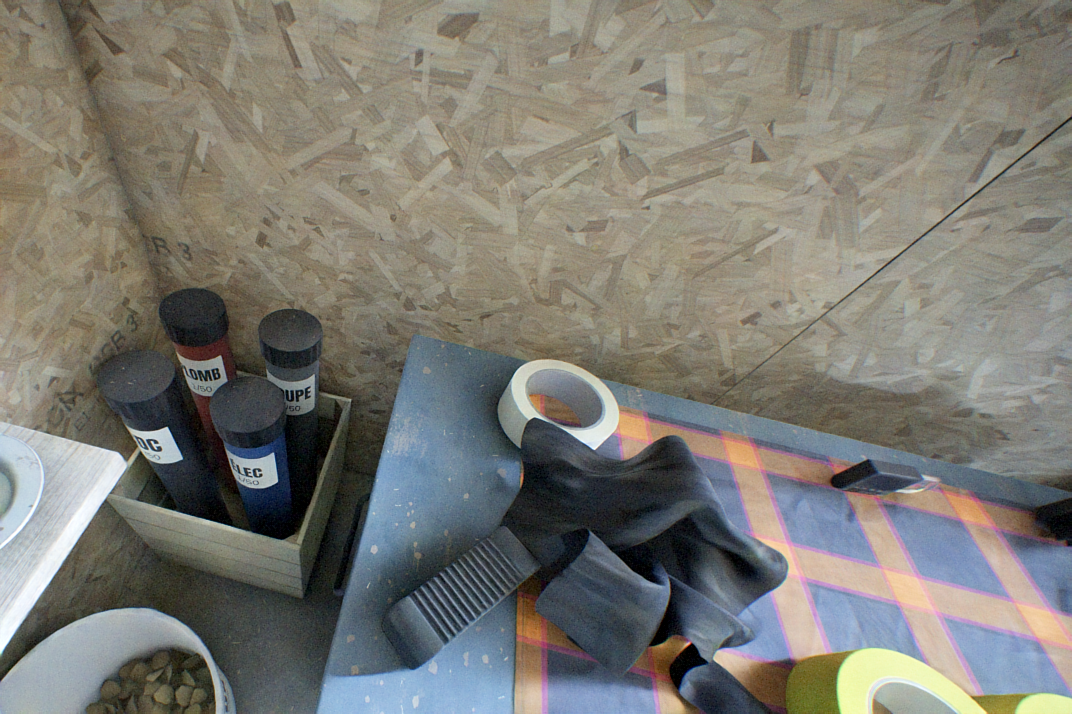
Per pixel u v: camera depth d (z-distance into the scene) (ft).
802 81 1.159
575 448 1.233
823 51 1.108
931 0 1.006
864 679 0.960
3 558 0.905
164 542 2.535
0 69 1.289
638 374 2.052
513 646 1.049
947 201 1.286
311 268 2.008
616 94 1.269
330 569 3.009
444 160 1.515
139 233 2.069
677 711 0.999
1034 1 0.975
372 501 1.236
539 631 1.071
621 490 1.043
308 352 1.874
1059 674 1.144
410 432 1.392
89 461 1.054
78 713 2.235
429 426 1.414
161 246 2.111
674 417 1.553
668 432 1.501
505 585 0.991
